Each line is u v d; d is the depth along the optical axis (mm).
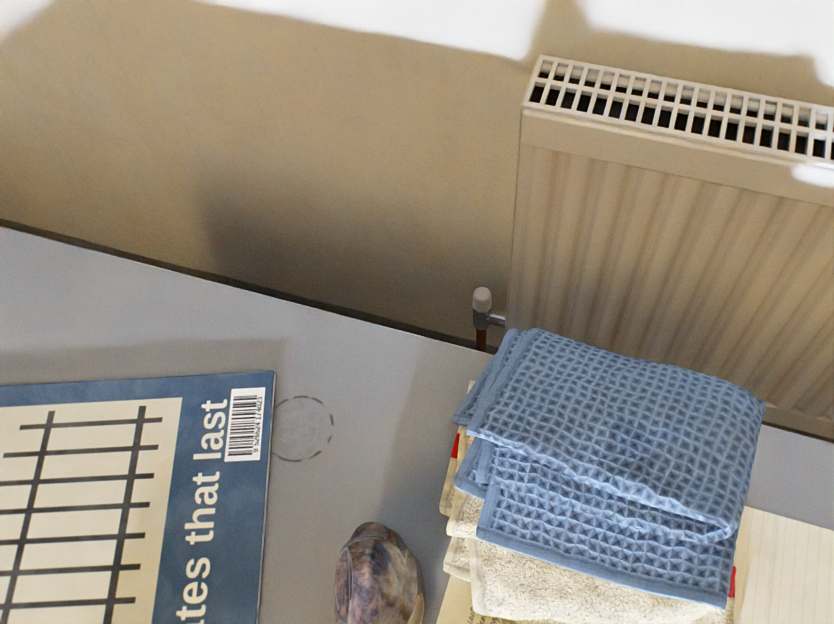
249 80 923
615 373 483
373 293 1272
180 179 1160
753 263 768
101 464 504
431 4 746
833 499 475
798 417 978
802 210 681
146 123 1065
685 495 424
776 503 476
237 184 1123
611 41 718
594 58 740
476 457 466
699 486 427
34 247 603
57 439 514
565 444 447
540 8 712
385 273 1205
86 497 493
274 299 568
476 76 806
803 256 737
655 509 431
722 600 403
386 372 534
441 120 878
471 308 1214
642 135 666
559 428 453
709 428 448
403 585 388
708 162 667
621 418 456
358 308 1335
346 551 374
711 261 785
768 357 898
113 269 589
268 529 482
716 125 671
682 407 458
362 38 811
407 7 758
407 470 497
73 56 990
